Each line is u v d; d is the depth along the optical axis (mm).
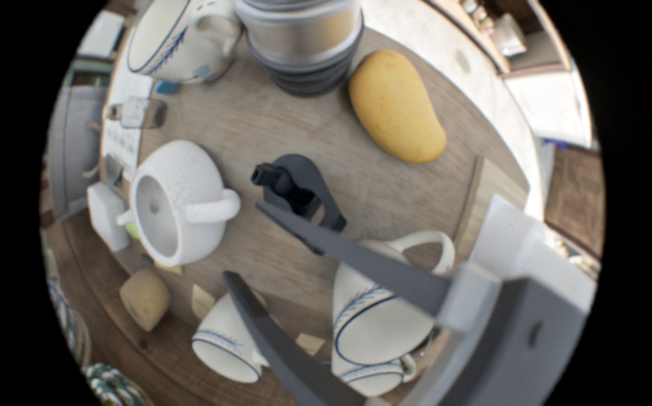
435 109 161
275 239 204
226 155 178
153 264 208
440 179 184
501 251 138
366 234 202
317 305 233
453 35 670
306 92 145
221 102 160
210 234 148
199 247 139
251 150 177
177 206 110
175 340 220
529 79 398
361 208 194
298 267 215
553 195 849
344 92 161
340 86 159
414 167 181
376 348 138
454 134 168
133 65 54
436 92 155
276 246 207
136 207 118
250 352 137
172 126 164
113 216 162
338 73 135
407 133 122
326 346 263
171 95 151
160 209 169
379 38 140
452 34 669
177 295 244
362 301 106
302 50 80
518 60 434
